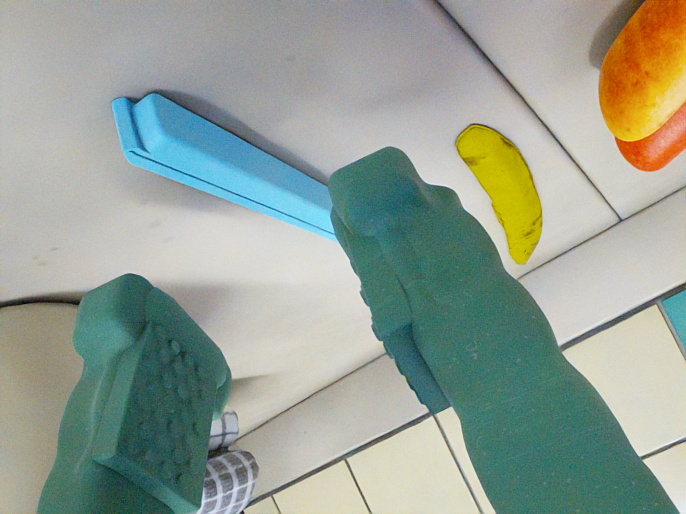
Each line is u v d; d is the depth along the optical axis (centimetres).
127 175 11.4
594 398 6.5
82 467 7.7
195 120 10.5
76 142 9.5
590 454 6.0
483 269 8.3
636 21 13.2
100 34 7.5
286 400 46.3
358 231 9.2
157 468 8.5
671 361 40.3
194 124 10.4
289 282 22.5
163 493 8.7
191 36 8.8
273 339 28.7
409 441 47.4
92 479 7.7
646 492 5.5
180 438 9.4
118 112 9.0
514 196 23.8
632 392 41.3
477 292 8.0
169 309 10.0
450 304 7.9
